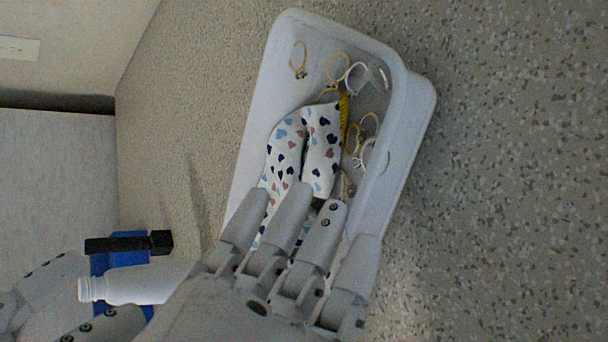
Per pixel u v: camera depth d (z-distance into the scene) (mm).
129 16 712
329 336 149
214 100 499
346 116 298
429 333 250
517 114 210
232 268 192
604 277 175
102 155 896
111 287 416
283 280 173
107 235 859
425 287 253
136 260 686
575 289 185
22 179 803
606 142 176
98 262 698
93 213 856
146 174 716
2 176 785
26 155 818
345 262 167
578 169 186
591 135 181
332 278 238
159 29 679
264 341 96
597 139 179
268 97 402
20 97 896
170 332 85
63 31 717
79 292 413
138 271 442
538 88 201
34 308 169
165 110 642
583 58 184
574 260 186
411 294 262
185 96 575
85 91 921
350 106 310
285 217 193
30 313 171
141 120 748
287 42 378
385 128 282
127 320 135
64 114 877
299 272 174
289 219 192
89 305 805
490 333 218
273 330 106
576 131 187
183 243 572
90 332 125
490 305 219
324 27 336
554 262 193
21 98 901
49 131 852
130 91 817
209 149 507
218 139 488
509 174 213
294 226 192
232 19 467
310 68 350
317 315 157
